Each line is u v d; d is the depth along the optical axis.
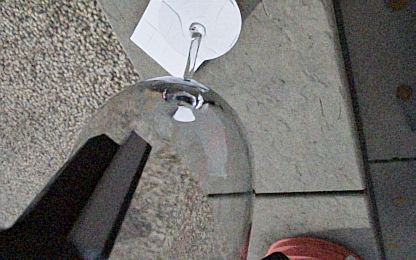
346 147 0.342
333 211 0.410
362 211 0.391
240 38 0.308
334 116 0.323
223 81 0.347
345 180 0.371
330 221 0.424
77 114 1.226
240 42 0.310
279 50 0.301
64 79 1.123
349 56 0.804
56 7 0.932
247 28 0.299
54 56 1.068
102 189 0.052
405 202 1.029
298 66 0.304
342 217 0.411
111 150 0.067
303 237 0.465
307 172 0.385
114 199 0.053
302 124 0.344
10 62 1.175
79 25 0.943
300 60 0.299
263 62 0.315
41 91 1.218
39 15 0.977
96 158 0.062
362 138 0.940
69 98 1.181
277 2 0.274
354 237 0.427
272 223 0.474
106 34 0.927
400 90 0.808
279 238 0.492
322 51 0.286
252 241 0.525
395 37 0.738
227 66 0.333
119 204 0.053
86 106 1.174
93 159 0.061
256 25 0.294
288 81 0.318
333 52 0.284
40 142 1.467
